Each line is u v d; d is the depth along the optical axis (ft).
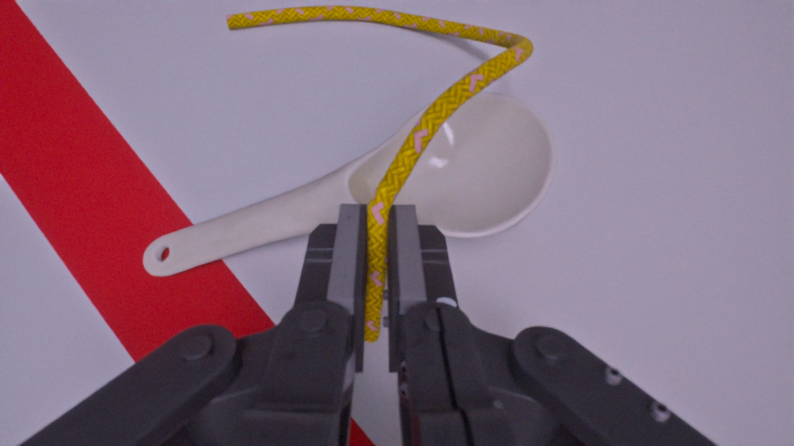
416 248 0.319
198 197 0.487
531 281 0.496
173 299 0.450
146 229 0.469
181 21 0.557
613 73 0.601
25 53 0.520
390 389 0.445
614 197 0.541
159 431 0.203
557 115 0.570
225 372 0.228
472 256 0.498
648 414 0.212
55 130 0.494
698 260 0.526
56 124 0.496
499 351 0.262
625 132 0.573
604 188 0.543
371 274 0.381
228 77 0.538
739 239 0.541
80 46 0.531
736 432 0.466
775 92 0.623
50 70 0.516
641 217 0.536
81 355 0.425
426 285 0.307
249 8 0.574
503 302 0.485
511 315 0.481
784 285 0.527
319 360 0.232
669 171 0.561
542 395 0.228
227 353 0.234
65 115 0.501
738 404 0.476
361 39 0.576
